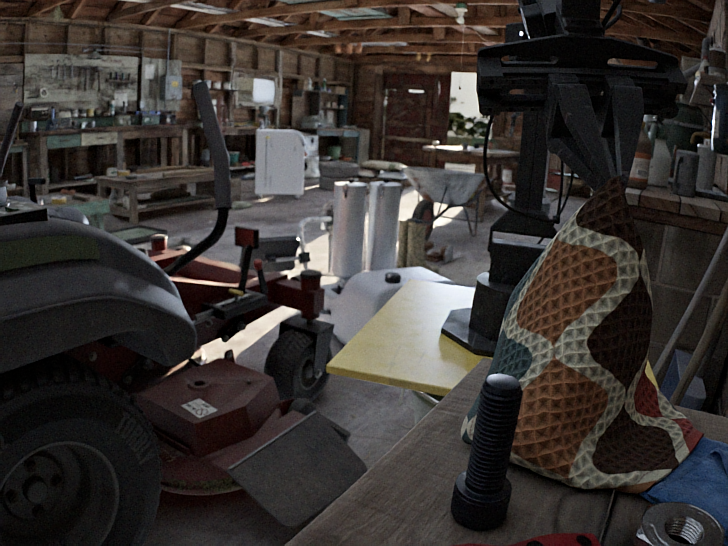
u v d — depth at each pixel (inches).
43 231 33.10
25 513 36.68
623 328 11.28
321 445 56.54
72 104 239.09
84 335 35.51
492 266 30.63
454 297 38.28
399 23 262.62
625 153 11.76
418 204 178.19
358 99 452.93
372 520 9.74
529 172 29.59
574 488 10.74
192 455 51.90
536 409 11.09
